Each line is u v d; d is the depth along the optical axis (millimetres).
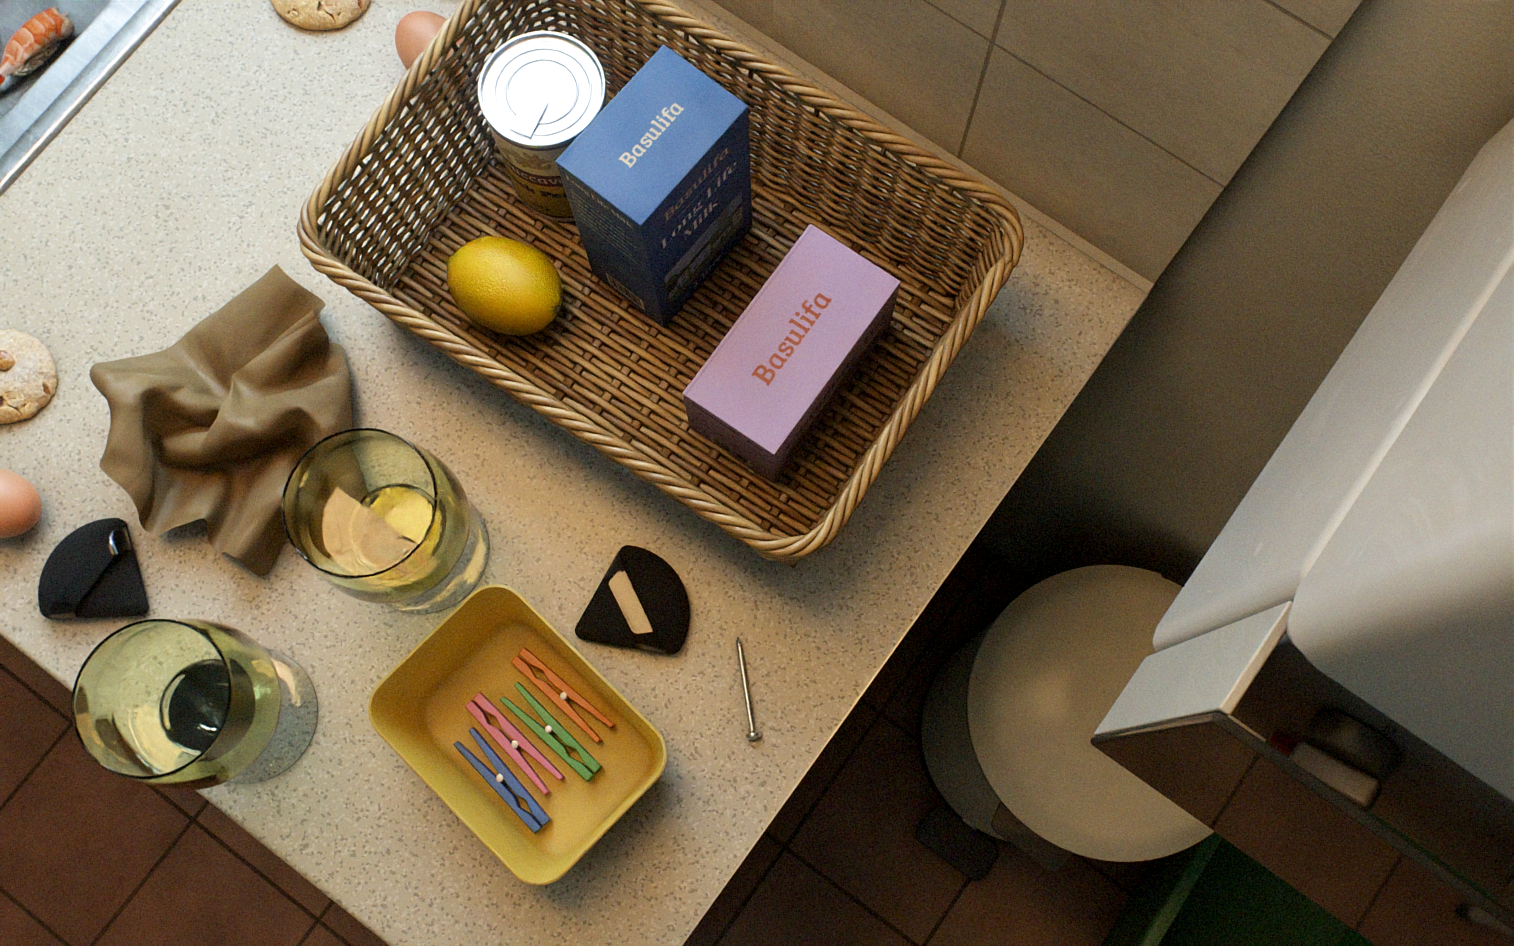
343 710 861
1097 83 759
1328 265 784
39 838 1731
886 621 868
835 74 940
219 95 959
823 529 750
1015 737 1265
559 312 914
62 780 1747
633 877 835
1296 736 519
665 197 750
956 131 902
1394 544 333
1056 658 1274
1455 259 498
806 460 885
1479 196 537
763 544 750
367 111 954
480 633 853
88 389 911
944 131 912
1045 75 784
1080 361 905
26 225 939
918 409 767
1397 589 323
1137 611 1287
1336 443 476
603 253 851
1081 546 1529
